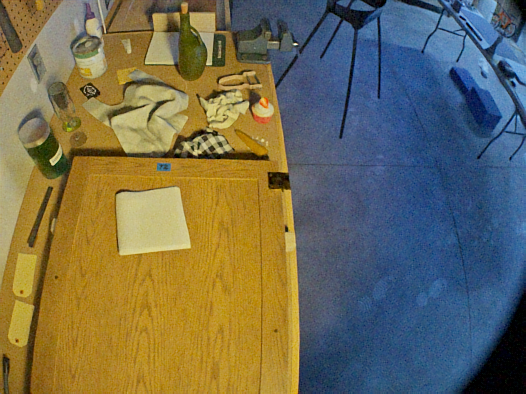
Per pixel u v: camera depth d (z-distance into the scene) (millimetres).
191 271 695
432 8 3496
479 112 2096
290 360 602
